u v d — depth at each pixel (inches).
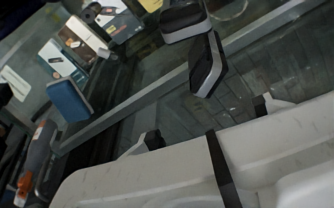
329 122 3.94
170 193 3.42
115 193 4.86
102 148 35.59
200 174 4.39
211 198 3.15
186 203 3.21
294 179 2.76
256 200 3.25
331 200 2.59
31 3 11.86
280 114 4.94
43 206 27.93
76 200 5.11
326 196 2.57
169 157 5.31
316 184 2.56
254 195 3.33
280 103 5.95
